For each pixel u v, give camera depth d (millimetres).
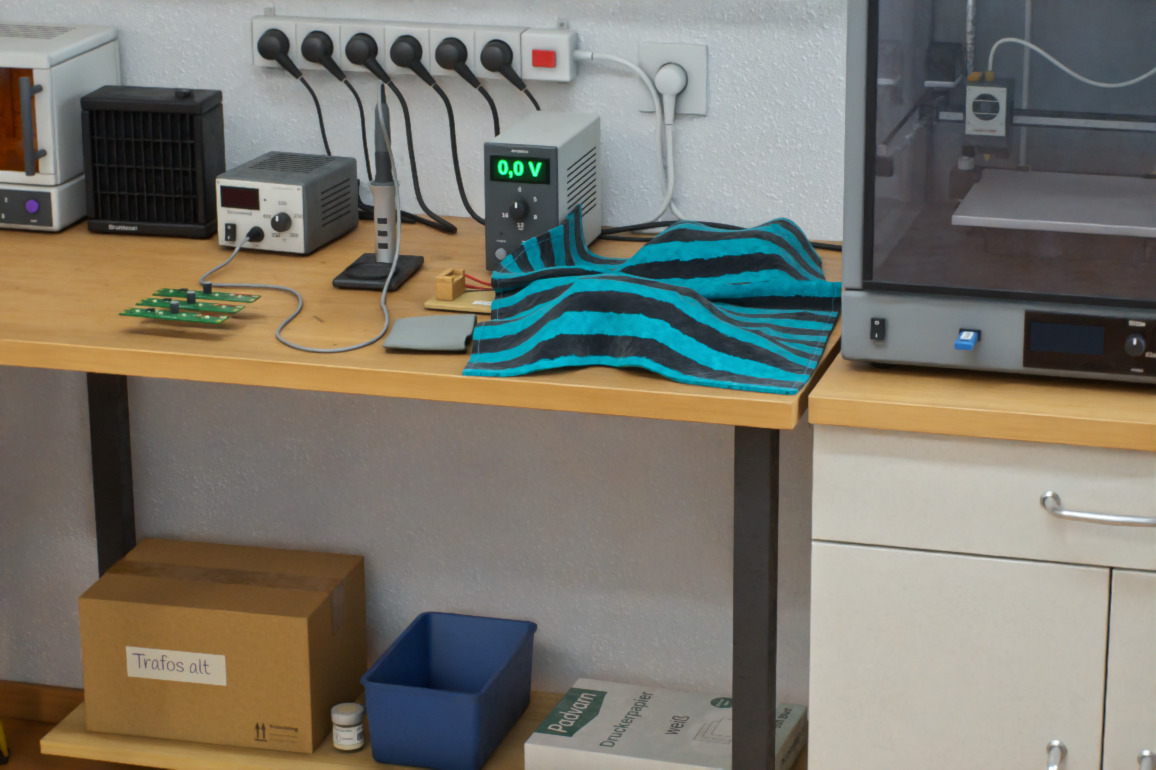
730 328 3108
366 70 3663
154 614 3653
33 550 4051
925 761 3117
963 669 3074
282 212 3525
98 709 3713
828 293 3290
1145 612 3001
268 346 3192
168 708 3688
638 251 3417
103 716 3714
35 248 3593
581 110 3645
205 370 3168
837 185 3582
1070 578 3012
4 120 3834
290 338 3220
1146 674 3020
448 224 3629
